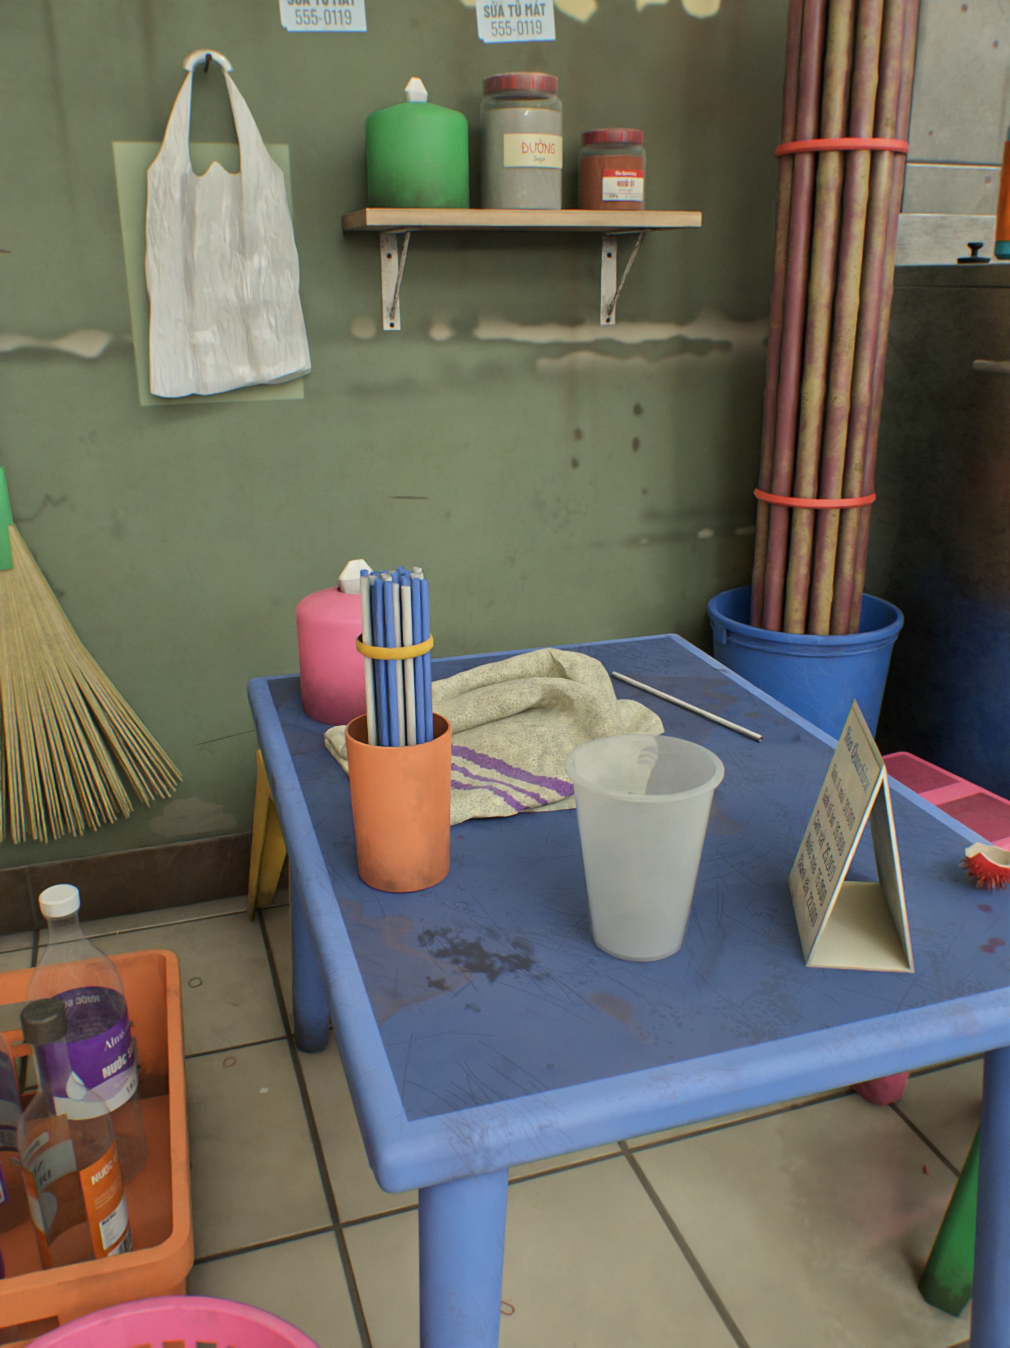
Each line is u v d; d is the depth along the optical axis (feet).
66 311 4.301
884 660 4.973
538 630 5.387
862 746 2.213
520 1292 3.215
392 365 4.766
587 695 3.020
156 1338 2.280
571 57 4.592
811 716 4.935
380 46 4.352
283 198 4.306
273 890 5.220
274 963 4.799
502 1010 2.094
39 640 4.463
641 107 4.748
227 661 4.949
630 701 3.333
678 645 4.141
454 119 4.132
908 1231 3.401
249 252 4.333
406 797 2.404
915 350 5.101
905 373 5.186
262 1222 3.463
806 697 4.901
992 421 4.696
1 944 4.935
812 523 4.826
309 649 3.389
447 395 4.882
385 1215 3.494
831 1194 3.548
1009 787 4.851
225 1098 3.998
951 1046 2.050
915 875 2.546
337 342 4.663
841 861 2.154
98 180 4.192
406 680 2.366
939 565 5.121
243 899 5.288
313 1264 3.312
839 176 4.347
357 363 4.716
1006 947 2.267
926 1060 2.042
